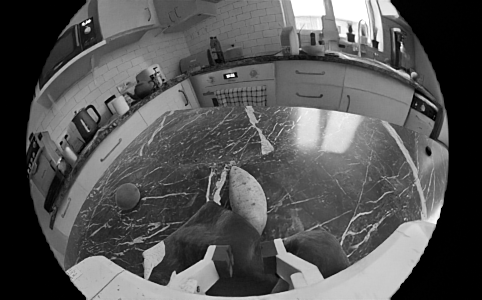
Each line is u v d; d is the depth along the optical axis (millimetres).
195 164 301
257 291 84
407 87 242
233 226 139
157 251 130
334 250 84
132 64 750
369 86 443
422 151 106
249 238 128
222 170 269
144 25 495
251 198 162
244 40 1009
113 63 587
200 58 1072
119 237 178
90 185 369
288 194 197
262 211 157
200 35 1083
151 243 171
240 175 189
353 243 106
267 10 703
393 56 336
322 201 170
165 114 669
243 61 672
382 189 135
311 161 230
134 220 211
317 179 200
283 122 343
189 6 619
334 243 91
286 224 163
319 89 634
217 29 987
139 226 199
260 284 89
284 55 558
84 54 210
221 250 67
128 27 400
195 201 226
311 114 343
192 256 121
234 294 81
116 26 317
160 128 533
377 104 472
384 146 189
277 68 659
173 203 231
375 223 106
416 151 123
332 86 580
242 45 1056
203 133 396
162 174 302
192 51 1271
